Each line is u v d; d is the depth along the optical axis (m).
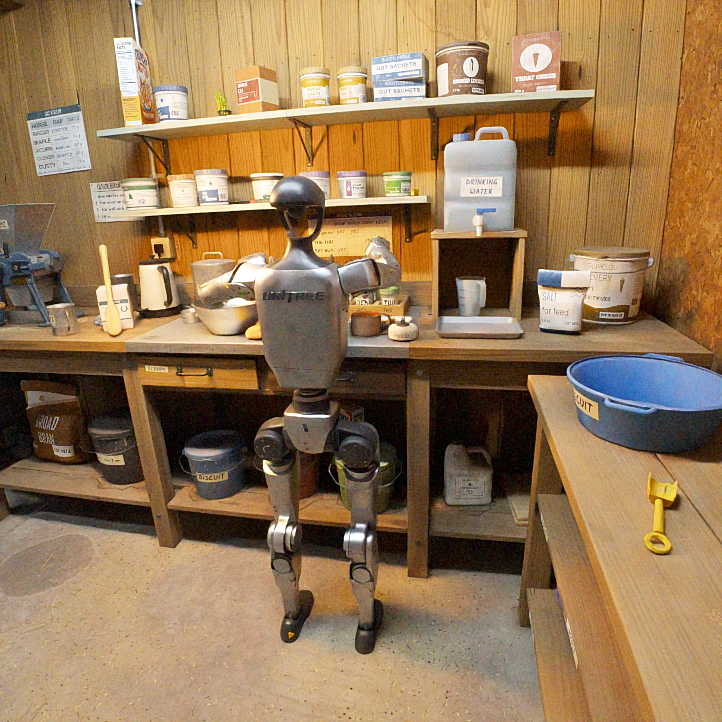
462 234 1.560
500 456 2.078
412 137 1.748
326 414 1.177
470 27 1.598
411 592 1.603
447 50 1.461
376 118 1.689
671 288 1.620
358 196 1.735
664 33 1.489
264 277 1.076
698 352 1.231
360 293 1.085
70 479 1.982
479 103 1.477
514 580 1.631
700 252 1.416
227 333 1.569
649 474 0.742
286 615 1.457
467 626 1.457
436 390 1.963
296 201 1.005
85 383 2.397
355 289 1.072
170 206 2.014
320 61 1.726
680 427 0.825
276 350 1.123
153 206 1.847
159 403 2.342
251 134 1.857
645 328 1.479
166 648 1.409
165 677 1.314
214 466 1.757
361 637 1.377
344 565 1.741
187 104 1.725
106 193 2.045
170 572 1.727
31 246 1.868
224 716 1.203
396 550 1.809
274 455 1.253
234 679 1.308
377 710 1.210
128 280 2.029
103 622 1.505
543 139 1.666
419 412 1.467
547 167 1.692
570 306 1.403
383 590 1.617
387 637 1.432
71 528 1.985
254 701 1.243
